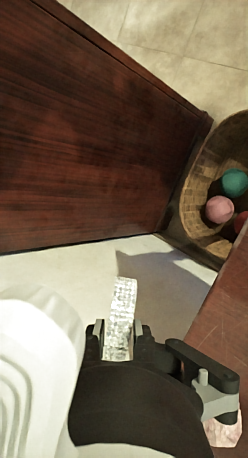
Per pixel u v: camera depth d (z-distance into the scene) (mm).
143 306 615
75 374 61
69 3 1300
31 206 570
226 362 291
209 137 853
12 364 57
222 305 289
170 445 82
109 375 111
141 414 91
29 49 425
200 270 933
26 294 64
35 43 428
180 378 192
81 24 469
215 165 983
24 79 441
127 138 696
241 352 283
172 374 197
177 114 813
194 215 986
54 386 58
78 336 67
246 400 284
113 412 90
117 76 580
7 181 502
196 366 173
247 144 952
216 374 160
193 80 1032
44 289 71
